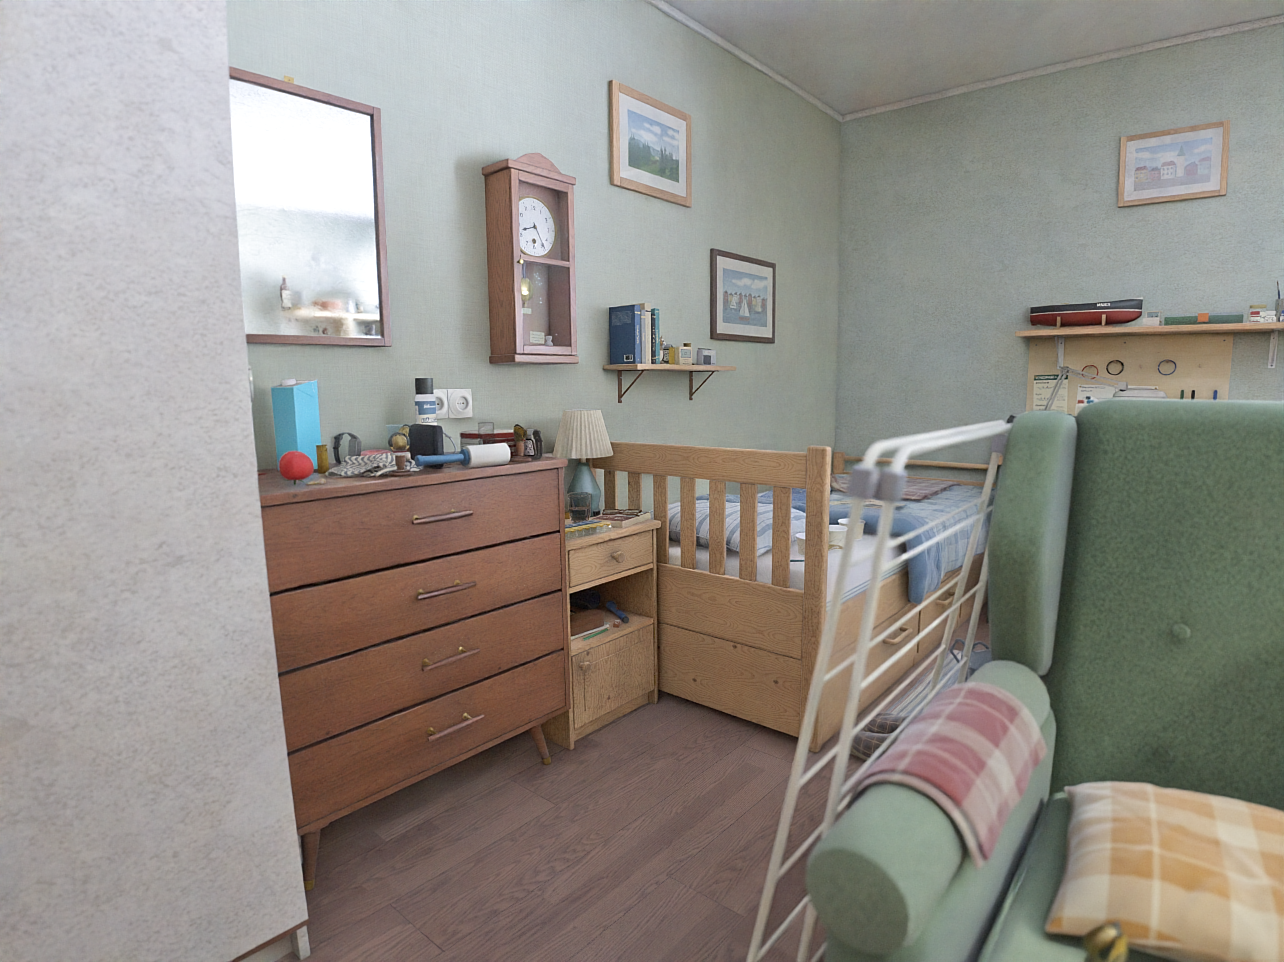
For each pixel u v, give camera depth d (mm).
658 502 2271
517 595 1762
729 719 2210
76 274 908
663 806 1751
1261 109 2638
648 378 2745
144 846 1028
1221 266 2798
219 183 1032
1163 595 985
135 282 963
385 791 1520
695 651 2240
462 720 1665
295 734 1356
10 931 901
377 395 1895
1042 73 3111
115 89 917
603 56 2406
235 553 1101
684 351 2729
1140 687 998
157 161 966
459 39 1974
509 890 1452
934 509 2789
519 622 1775
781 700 2050
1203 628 952
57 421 908
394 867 1521
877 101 3554
